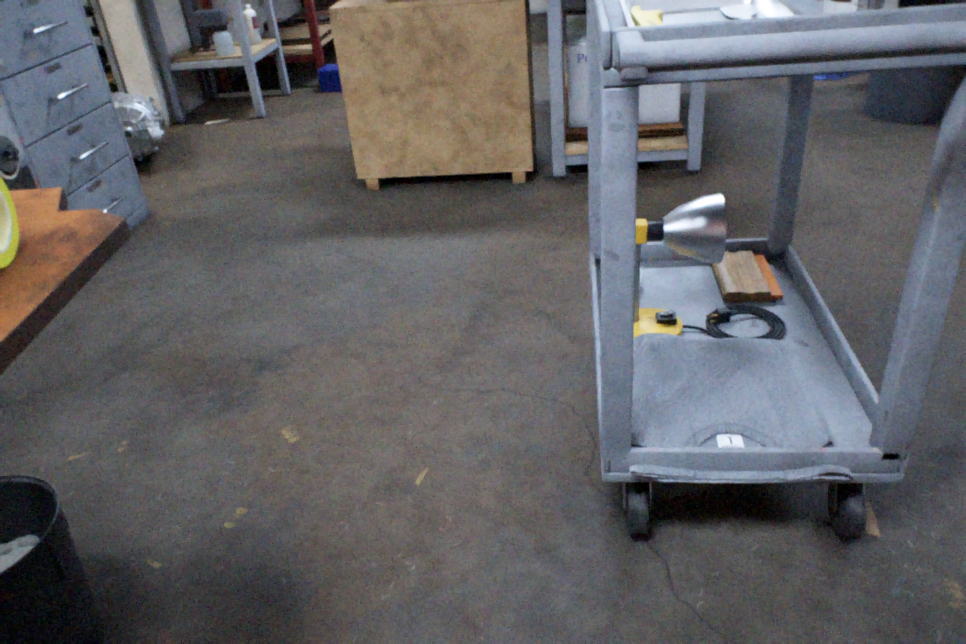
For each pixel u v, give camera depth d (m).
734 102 3.438
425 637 1.188
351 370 1.842
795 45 0.790
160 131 3.190
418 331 1.971
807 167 2.706
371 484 1.494
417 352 1.886
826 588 1.204
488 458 1.530
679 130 2.769
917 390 1.105
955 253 0.994
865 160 2.716
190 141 3.625
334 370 1.848
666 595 1.217
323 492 1.486
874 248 2.150
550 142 3.175
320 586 1.290
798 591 1.203
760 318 1.597
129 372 1.918
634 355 1.407
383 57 2.618
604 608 1.206
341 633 1.207
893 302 1.901
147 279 2.370
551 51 2.575
